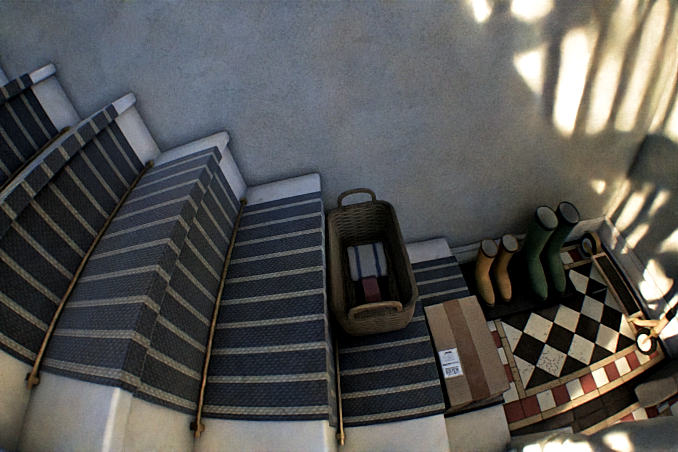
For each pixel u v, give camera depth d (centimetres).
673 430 12.8
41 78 43.7
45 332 31.3
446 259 103.1
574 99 64.8
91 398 24.5
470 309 73.6
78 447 19.7
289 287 57.0
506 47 56.2
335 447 49.0
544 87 63.4
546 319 95.6
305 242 64.9
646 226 79.6
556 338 88.9
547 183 91.4
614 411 61.0
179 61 56.3
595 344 80.9
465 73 62.8
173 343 40.4
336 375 61.5
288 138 76.4
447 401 60.3
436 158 83.4
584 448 27.9
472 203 98.4
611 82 57.9
